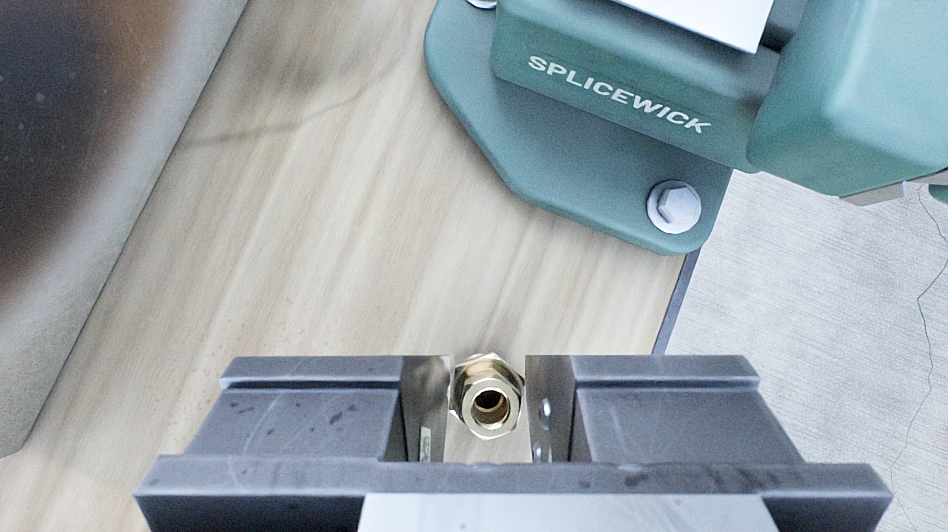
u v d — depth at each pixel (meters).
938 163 0.098
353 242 0.178
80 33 0.124
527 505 0.051
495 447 0.174
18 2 0.108
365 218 0.179
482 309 0.178
